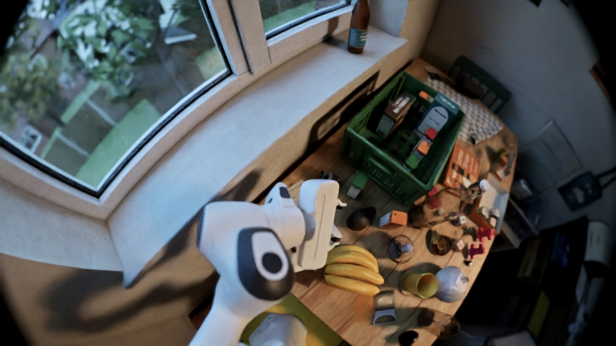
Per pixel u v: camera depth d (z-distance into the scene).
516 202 0.831
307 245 0.389
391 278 0.535
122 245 0.371
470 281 0.493
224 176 0.430
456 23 0.698
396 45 0.609
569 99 0.366
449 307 0.470
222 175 0.431
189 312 1.008
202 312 1.055
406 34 0.665
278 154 0.598
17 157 0.126
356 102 0.787
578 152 0.418
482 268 1.096
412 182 0.490
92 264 0.261
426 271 0.531
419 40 0.842
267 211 0.325
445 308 0.471
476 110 0.777
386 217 0.536
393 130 0.693
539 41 0.367
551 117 0.523
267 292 0.219
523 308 0.754
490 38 0.600
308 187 0.399
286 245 0.332
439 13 0.729
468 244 0.546
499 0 0.408
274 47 0.474
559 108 0.450
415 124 0.747
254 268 0.224
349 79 0.530
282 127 0.472
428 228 0.585
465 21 0.648
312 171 0.686
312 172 0.685
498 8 0.444
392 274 0.540
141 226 0.390
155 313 0.647
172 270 0.546
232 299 0.239
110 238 0.378
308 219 0.398
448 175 0.628
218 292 0.274
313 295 0.532
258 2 0.337
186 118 0.451
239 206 0.299
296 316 0.613
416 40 0.808
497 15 0.476
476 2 0.516
